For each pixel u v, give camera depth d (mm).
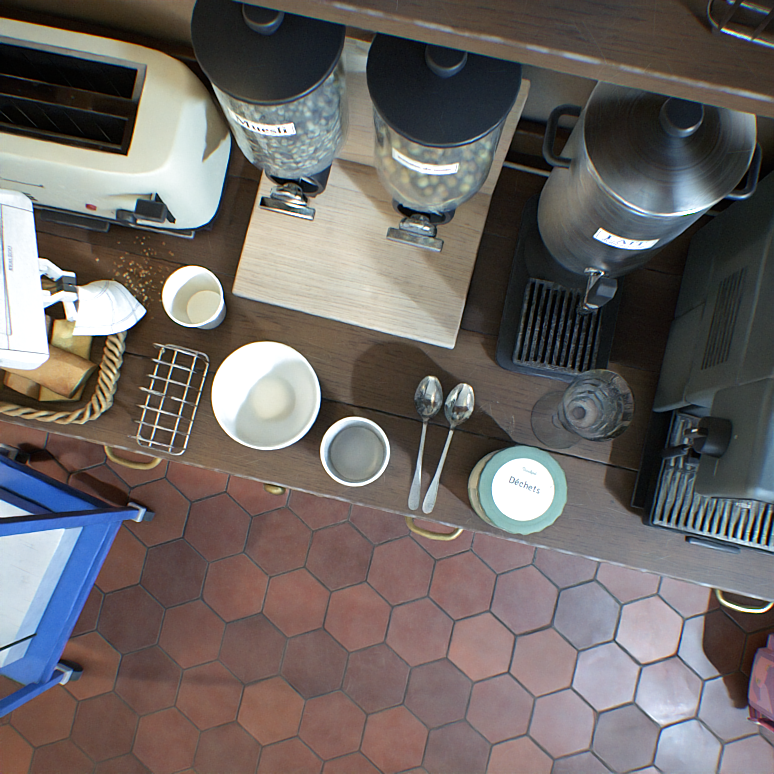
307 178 921
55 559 1689
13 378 1063
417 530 1209
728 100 496
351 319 1067
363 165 1074
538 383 1081
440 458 1080
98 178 920
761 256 821
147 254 1097
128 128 904
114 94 988
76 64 921
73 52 909
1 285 844
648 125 690
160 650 1975
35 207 1089
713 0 478
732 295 873
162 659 1974
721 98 495
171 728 1967
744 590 1066
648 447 1063
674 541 1070
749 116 697
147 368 1092
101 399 1025
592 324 1046
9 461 1795
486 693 1956
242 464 1085
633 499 1061
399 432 1083
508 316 1069
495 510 947
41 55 921
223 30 657
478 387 1083
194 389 1045
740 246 886
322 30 657
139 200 938
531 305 1065
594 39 488
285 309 1092
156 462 1221
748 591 1066
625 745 1945
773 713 1773
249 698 1966
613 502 1074
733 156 693
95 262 1099
